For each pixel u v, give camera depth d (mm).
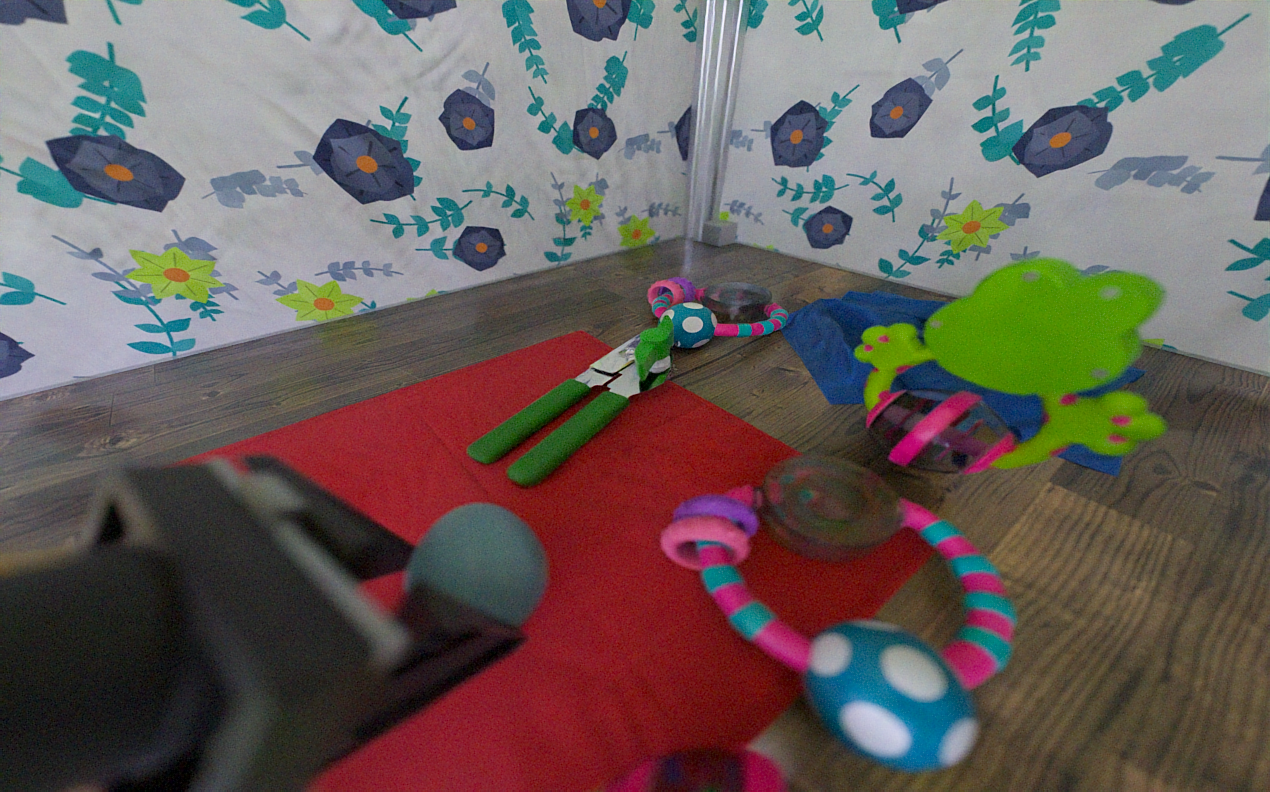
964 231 441
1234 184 308
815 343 392
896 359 244
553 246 564
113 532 114
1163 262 354
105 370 381
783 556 224
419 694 131
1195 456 277
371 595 211
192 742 83
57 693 68
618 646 189
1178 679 176
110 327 364
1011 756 157
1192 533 231
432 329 444
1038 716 167
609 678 179
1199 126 305
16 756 64
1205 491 254
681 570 219
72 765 69
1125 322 163
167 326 386
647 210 615
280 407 339
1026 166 381
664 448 292
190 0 282
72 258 326
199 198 345
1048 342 184
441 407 334
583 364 381
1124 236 361
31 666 67
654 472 274
